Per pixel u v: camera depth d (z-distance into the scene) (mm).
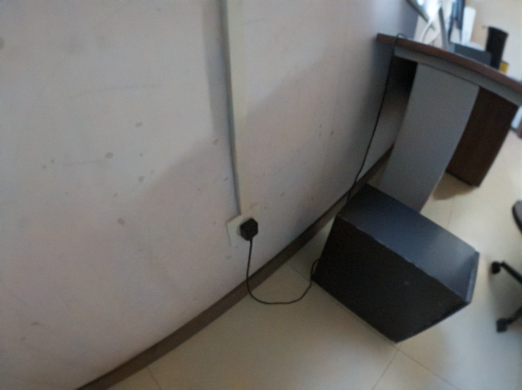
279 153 433
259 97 324
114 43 156
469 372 346
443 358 421
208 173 329
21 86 110
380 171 1214
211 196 358
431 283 344
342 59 426
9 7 66
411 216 466
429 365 419
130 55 173
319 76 400
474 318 490
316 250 813
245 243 516
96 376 343
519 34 1414
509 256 646
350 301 588
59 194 181
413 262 369
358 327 570
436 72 412
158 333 446
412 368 428
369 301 519
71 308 240
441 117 457
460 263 347
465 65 322
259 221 510
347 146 682
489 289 558
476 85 342
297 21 290
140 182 253
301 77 366
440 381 364
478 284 592
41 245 180
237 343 552
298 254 802
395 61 673
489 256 680
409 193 632
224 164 344
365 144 820
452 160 1130
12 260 151
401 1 498
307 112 432
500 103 729
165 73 210
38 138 143
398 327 465
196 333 568
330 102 476
